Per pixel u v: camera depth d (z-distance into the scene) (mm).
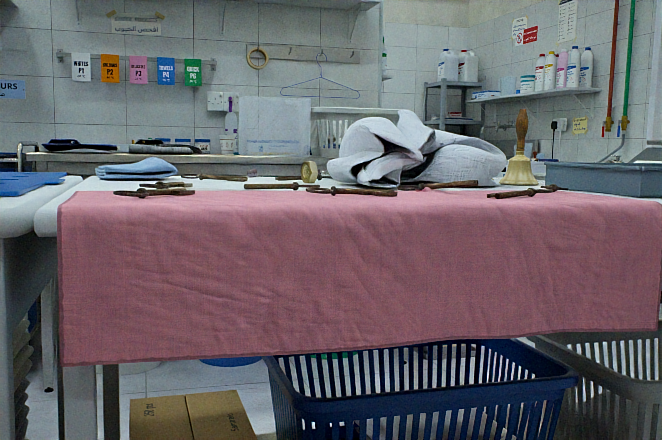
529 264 902
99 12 2906
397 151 1205
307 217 813
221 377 2630
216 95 3046
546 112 4795
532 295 908
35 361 2787
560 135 4559
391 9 5721
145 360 777
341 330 839
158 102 3015
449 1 5856
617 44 4076
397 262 850
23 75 2853
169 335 782
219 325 796
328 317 832
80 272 747
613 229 935
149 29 2969
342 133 2689
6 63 2831
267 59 3082
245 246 794
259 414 2276
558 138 4661
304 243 813
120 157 2391
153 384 2542
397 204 858
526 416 1309
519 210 894
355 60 3230
